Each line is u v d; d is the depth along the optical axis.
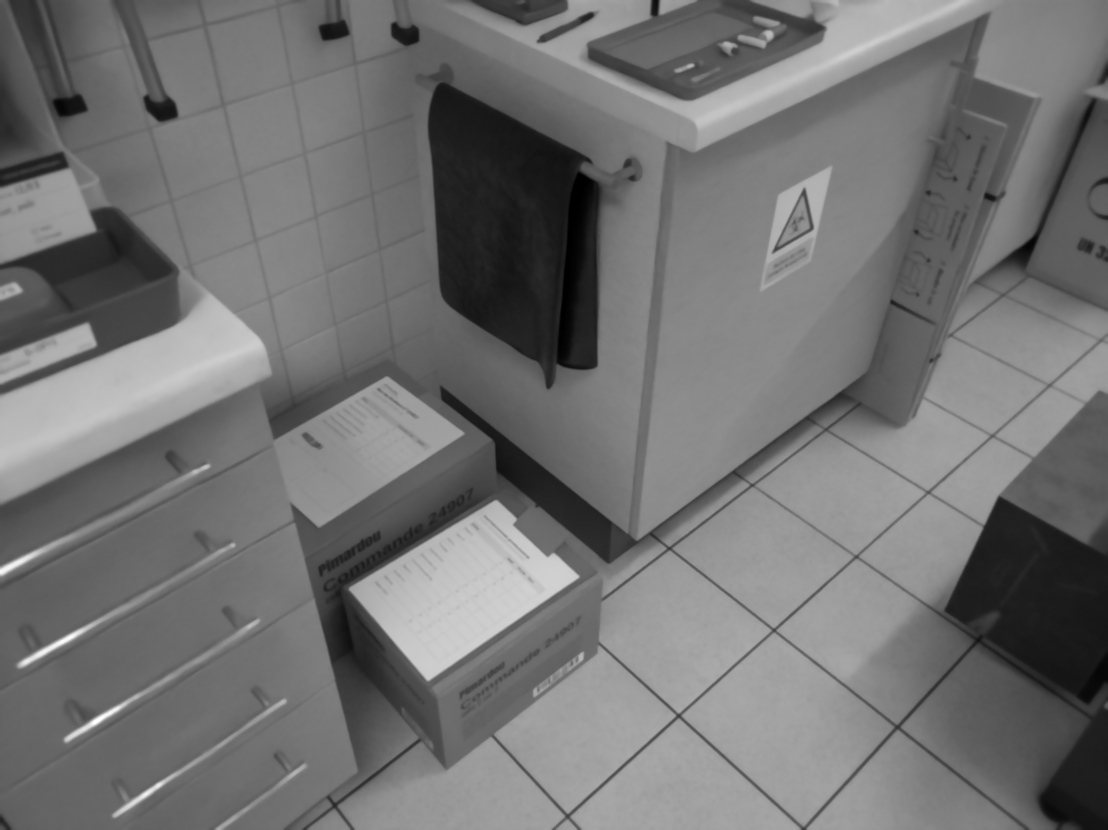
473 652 1.396
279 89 1.396
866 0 1.416
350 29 1.425
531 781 1.478
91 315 0.767
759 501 1.908
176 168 1.350
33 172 0.823
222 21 1.291
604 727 1.546
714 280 1.395
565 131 1.316
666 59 1.246
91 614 0.880
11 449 0.719
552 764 1.499
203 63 1.301
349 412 1.668
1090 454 1.415
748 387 1.661
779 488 1.935
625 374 1.469
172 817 1.119
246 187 1.439
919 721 1.562
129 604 0.851
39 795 0.954
